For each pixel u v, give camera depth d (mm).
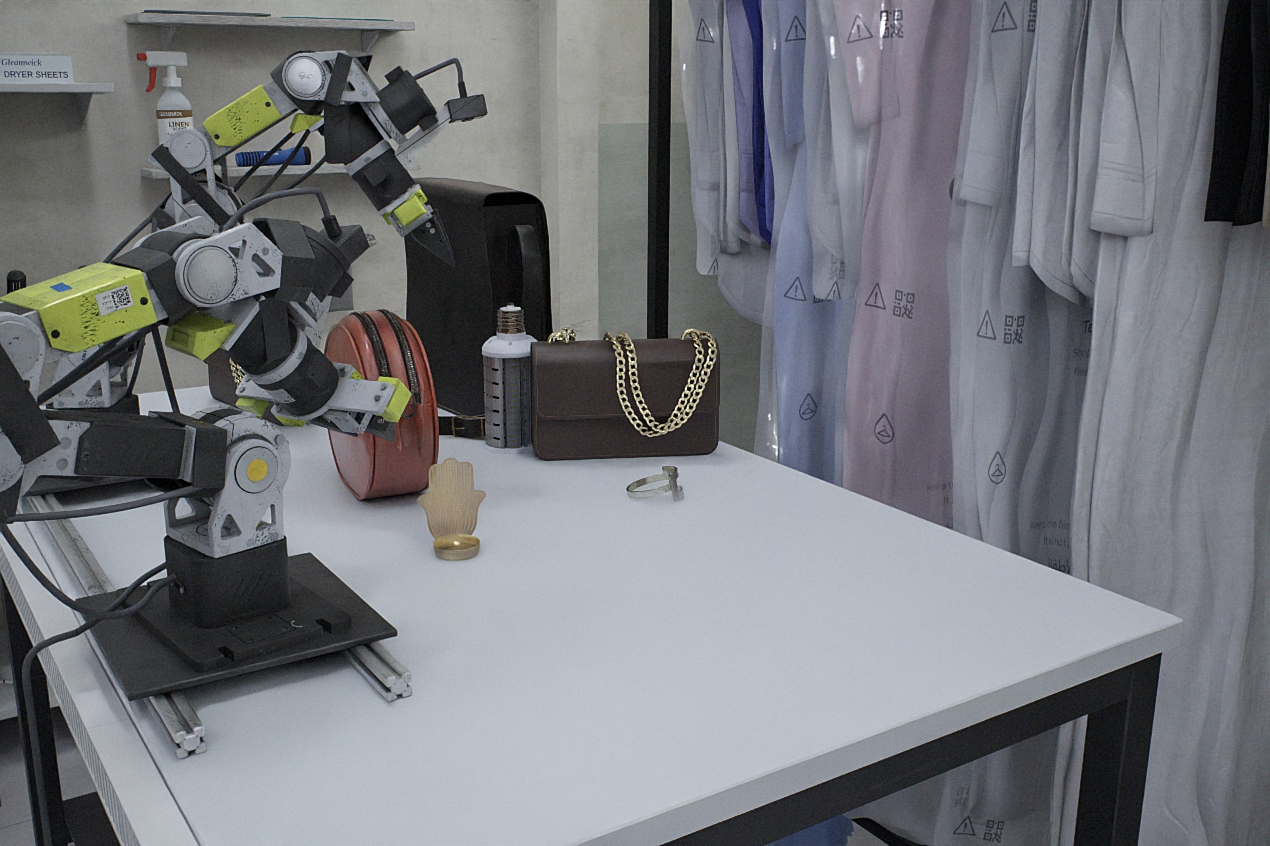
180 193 1359
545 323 1702
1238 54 1244
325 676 978
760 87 1733
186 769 844
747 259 1889
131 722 912
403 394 1037
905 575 1185
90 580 1111
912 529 1309
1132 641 1053
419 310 1811
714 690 958
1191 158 1285
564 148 3217
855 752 889
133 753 870
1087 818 1147
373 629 1000
